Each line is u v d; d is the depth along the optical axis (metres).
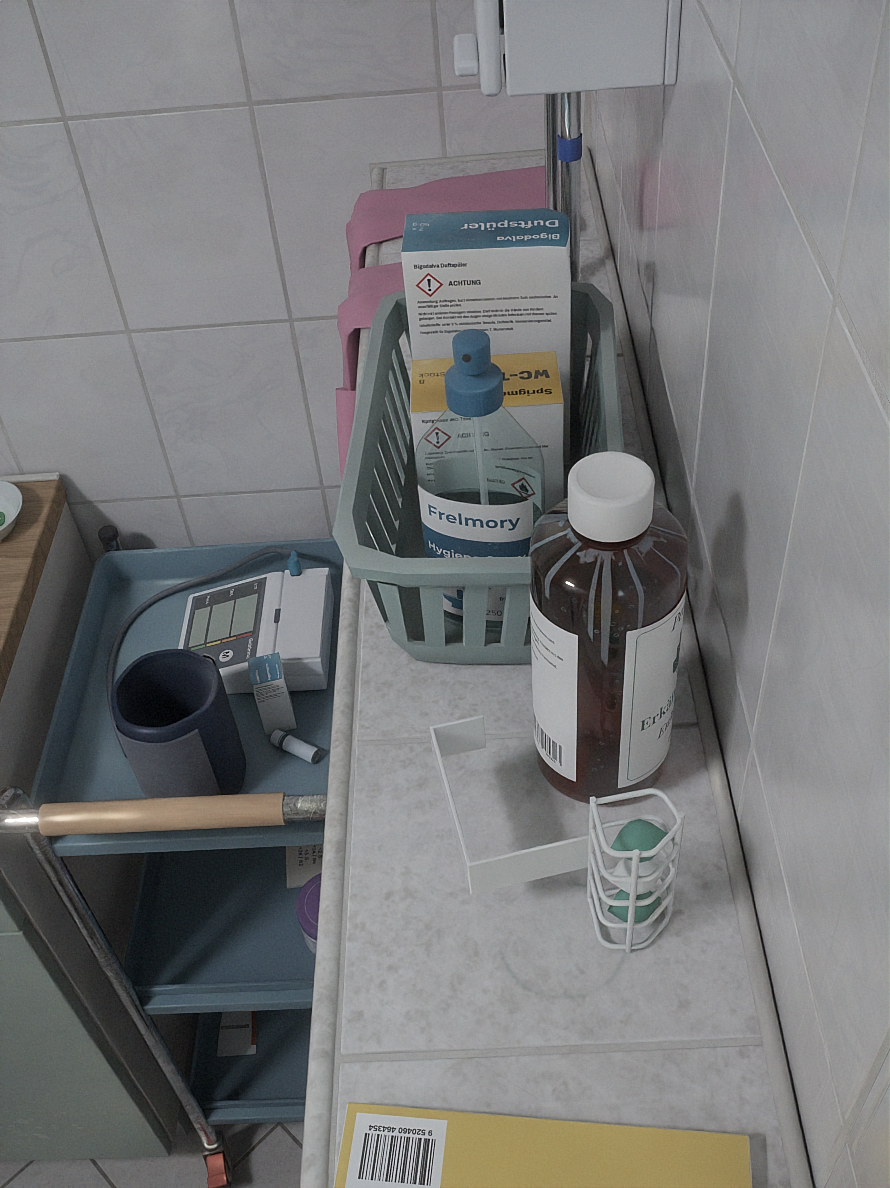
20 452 1.195
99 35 0.906
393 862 0.513
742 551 0.471
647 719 0.483
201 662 1.011
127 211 1.011
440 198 0.915
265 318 1.088
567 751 0.500
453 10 0.896
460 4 0.893
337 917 0.497
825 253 0.334
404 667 0.591
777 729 0.427
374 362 0.631
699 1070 0.440
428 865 0.511
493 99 0.945
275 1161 1.540
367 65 0.925
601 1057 0.446
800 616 0.386
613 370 0.610
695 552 0.582
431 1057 0.453
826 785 0.366
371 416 0.604
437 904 0.497
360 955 0.483
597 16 0.530
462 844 0.461
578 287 0.669
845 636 0.337
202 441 1.188
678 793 0.527
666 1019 0.455
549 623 0.453
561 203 0.657
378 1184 0.412
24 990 1.141
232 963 1.279
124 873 1.349
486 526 0.541
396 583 0.526
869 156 0.292
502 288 0.604
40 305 1.075
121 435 1.181
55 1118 1.371
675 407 0.615
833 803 0.359
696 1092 0.435
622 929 0.483
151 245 1.034
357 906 0.499
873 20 0.282
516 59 0.544
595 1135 0.419
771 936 0.457
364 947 0.485
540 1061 0.447
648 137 0.652
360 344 0.799
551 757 0.513
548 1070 0.444
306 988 1.223
